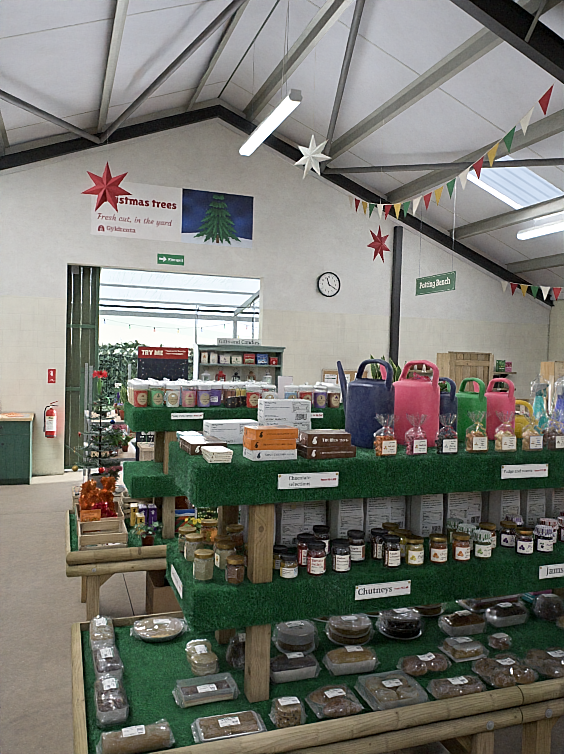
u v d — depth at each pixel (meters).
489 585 2.367
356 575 2.191
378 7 6.243
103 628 2.455
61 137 8.630
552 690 2.203
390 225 10.382
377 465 2.189
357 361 10.283
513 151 7.507
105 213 8.860
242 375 6.816
